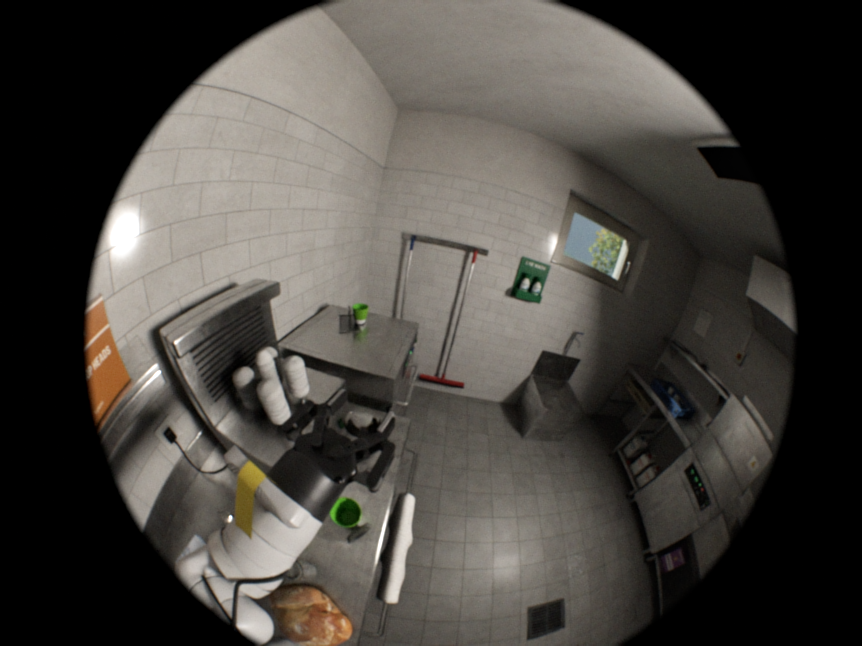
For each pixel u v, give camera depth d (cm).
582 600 39.6
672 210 84.5
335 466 17.6
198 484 23.6
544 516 112.2
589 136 70.7
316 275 94.5
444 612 48.2
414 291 171.9
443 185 129.0
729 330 69.7
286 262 69.1
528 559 81.7
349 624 11.8
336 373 74.6
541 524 106.2
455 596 59.2
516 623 36.6
